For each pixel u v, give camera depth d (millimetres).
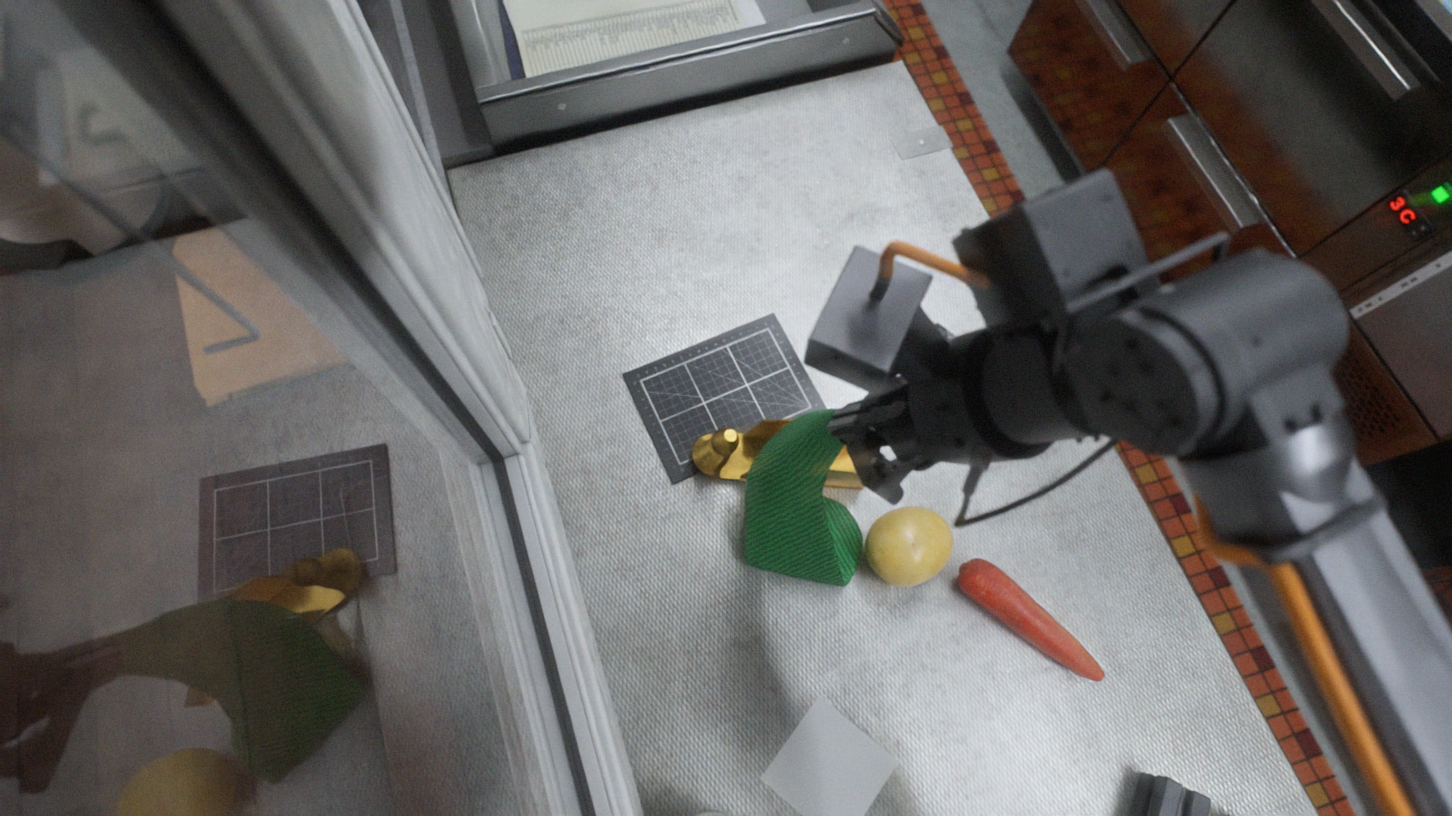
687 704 689
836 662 708
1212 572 1533
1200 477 285
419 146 632
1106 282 333
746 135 926
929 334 408
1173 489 1594
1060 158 1904
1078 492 777
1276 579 264
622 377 804
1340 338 275
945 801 669
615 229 870
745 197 893
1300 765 1407
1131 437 299
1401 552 270
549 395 793
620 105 907
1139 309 280
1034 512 768
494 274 842
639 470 768
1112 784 679
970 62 2008
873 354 389
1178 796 640
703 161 909
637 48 986
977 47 2029
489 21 1016
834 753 678
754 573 735
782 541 695
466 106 907
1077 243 323
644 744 676
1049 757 685
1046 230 321
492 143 895
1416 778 261
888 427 477
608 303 835
